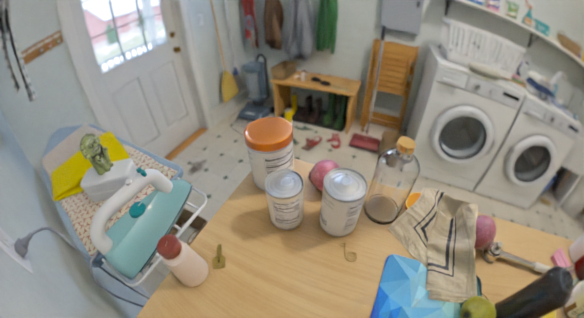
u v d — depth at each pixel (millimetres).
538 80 848
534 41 1034
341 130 2239
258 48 2413
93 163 437
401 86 1856
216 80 2274
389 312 290
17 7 341
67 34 764
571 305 145
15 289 103
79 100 1024
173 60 1781
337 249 389
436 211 398
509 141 1159
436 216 408
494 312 206
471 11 1255
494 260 318
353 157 1965
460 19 1355
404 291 314
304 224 433
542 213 1272
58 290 229
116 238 339
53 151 698
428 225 385
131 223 368
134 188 364
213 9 1762
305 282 345
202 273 336
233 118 2538
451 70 1132
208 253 385
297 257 381
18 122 625
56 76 808
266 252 389
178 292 323
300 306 314
